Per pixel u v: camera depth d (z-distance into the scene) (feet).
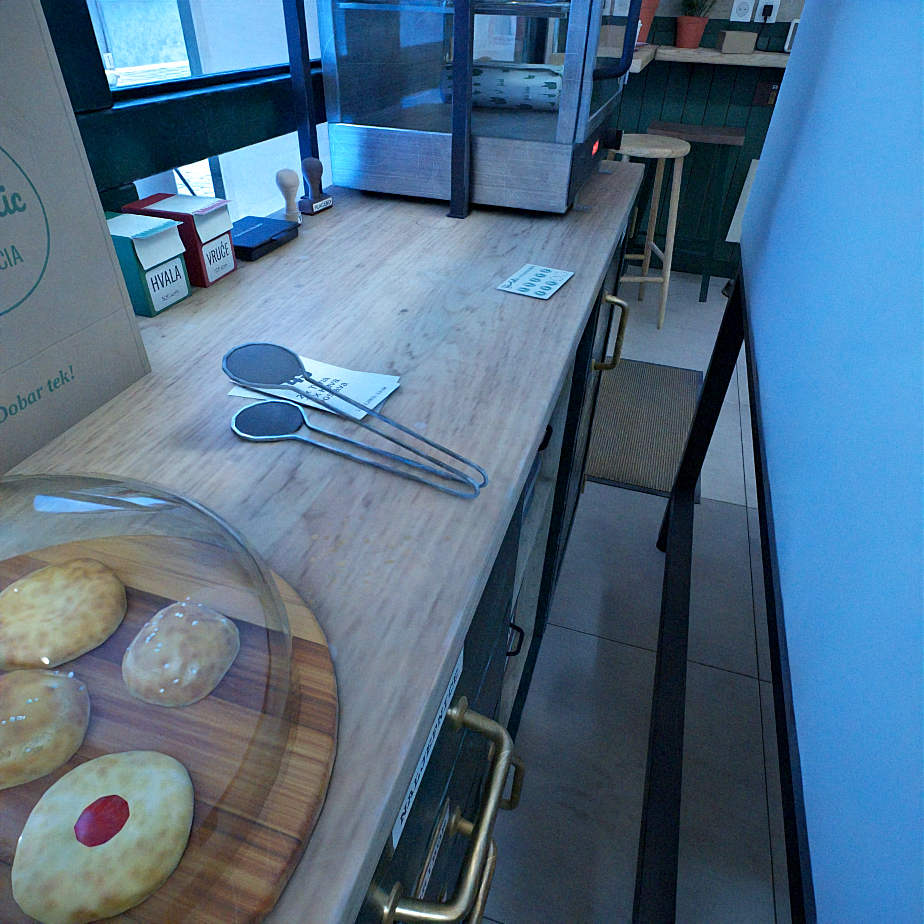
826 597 1.197
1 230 1.138
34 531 1.115
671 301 9.951
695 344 8.722
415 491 1.237
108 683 0.827
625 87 9.749
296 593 0.963
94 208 1.326
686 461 4.840
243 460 1.300
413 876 1.183
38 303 1.235
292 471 1.275
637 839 3.557
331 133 2.811
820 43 2.562
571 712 4.177
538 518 3.164
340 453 1.317
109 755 0.718
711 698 4.292
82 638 0.841
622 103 9.881
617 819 3.641
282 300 1.968
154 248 1.778
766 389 2.136
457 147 2.598
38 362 1.270
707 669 4.478
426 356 1.696
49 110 1.190
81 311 1.342
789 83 3.190
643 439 6.761
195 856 0.667
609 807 3.694
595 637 4.673
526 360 1.695
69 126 1.236
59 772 0.733
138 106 1.999
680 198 10.394
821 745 1.073
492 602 1.446
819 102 2.314
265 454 1.319
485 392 1.552
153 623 0.832
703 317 9.481
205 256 1.990
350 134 2.788
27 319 1.223
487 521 1.173
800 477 1.530
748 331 3.100
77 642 0.838
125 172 2.001
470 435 1.399
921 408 0.980
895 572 0.947
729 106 9.485
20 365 1.233
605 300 2.907
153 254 1.774
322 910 0.670
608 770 3.870
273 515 1.168
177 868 0.657
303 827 0.696
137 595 0.947
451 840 1.640
